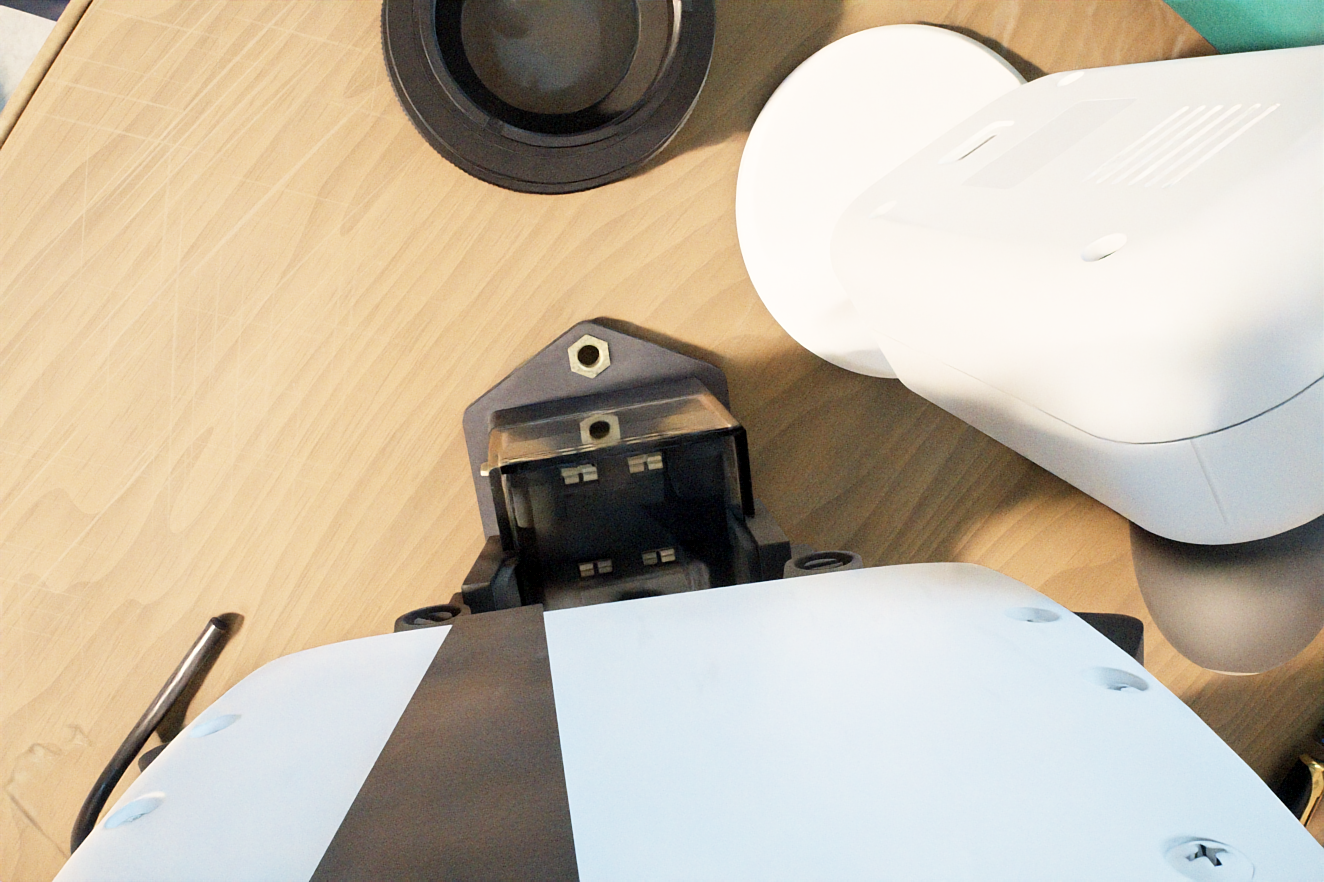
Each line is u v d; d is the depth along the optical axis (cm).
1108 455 10.4
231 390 19.7
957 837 5.4
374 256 19.4
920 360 15.3
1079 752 6.4
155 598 20.7
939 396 15.6
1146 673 8.0
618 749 7.1
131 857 6.7
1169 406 9.3
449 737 6.1
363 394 20.2
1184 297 8.7
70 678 21.0
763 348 21.2
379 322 19.8
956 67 19.2
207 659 21.4
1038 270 10.4
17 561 20.0
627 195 19.8
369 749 7.8
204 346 19.3
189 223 18.6
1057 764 6.2
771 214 19.6
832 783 6.2
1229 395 8.9
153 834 7.1
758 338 21.1
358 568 21.3
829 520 22.6
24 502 19.6
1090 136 12.5
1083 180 11.5
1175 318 8.8
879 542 23.0
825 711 7.4
